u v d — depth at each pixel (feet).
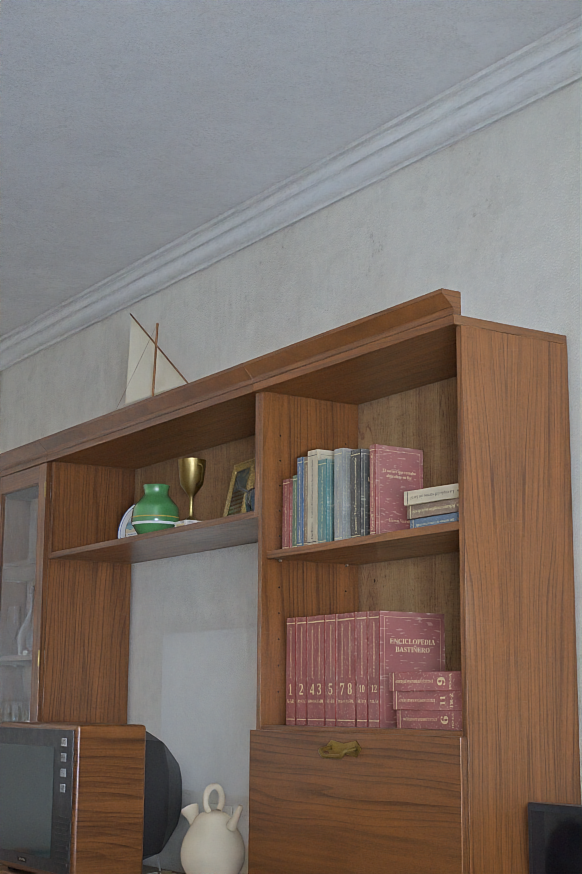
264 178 13.379
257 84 11.352
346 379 11.457
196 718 14.304
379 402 12.165
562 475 10.093
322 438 12.169
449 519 10.033
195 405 12.749
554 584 9.893
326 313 13.095
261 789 11.171
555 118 10.735
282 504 11.846
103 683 15.417
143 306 16.327
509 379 9.959
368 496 10.959
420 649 10.811
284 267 13.806
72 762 13.106
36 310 17.933
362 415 12.356
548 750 9.632
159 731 14.924
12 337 19.016
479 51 10.753
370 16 10.219
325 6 10.077
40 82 11.344
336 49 10.737
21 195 13.873
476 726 9.330
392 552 11.131
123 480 15.853
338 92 11.490
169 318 15.746
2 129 12.279
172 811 13.848
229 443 14.241
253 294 14.252
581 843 8.736
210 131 12.290
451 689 9.758
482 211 11.348
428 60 10.909
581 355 10.228
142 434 13.858
